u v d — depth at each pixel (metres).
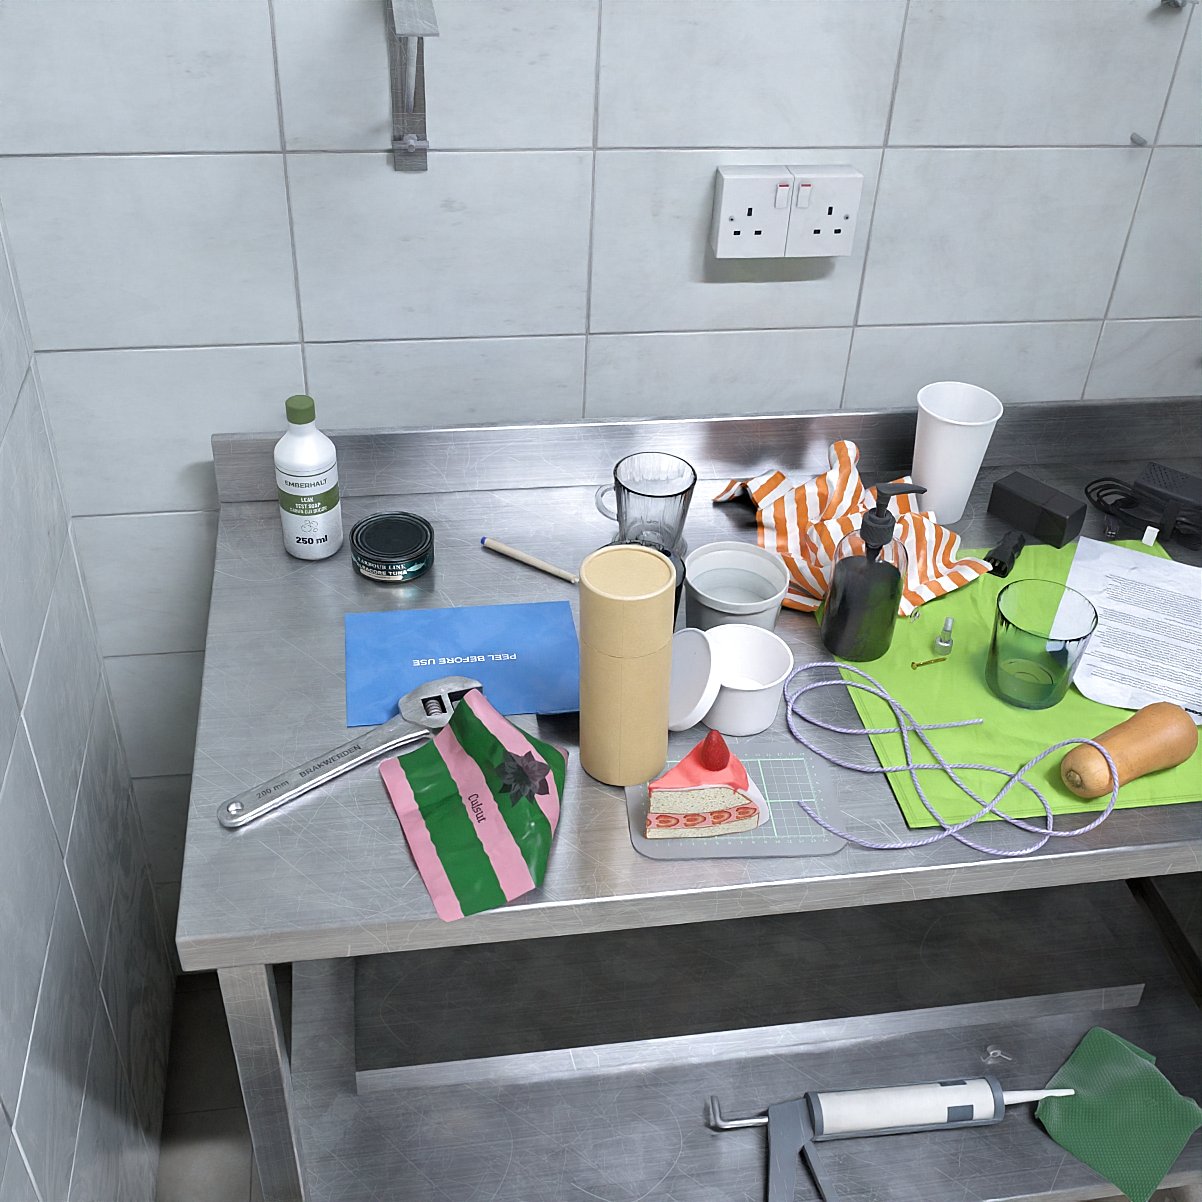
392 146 1.320
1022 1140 1.629
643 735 1.144
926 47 1.365
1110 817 1.178
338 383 1.485
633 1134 1.611
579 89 1.336
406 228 1.392
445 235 1.403
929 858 1.131
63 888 1.389
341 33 1.269
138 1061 1.706
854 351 1.565
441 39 1.287
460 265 1.425
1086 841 1.155
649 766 1.169
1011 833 1.158
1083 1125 1.644
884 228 1.478
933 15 1.347
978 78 1.393
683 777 1.099
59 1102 1.320
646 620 1.073
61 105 1.266
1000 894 1.907
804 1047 1.716
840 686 1.296
